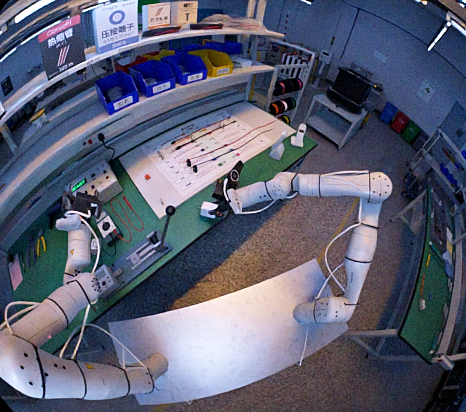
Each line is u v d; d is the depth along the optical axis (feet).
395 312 4.052
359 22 9.161
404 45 7.781
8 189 1.074
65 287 0.801
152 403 1.342
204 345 2.067
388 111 12.282
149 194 2.929
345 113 7.522
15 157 1.304
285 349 2.151
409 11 4.761
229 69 2.961
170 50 2.846
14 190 1.116
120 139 3.340
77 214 1.148
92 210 1.293
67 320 0.626
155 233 2.567
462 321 1.485
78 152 2.427
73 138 1.682
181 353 1.941
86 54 1.445
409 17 5.270
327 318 1.597
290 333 2.297
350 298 1.651
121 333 1.893
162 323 2.135
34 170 1.334
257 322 2.354
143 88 2.209
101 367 0.643
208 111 4.425
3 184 1.064
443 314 2.139
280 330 2.314
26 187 1.690
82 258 1.122
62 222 1.067
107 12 0.856
